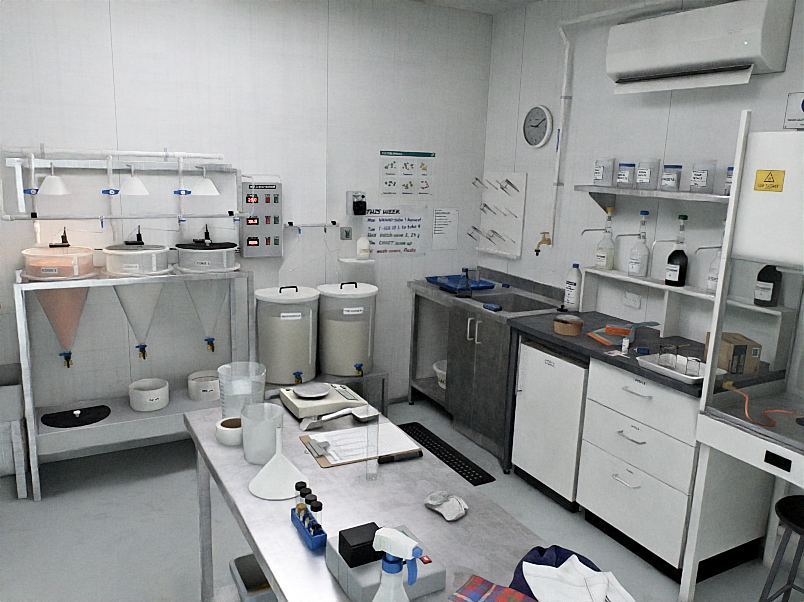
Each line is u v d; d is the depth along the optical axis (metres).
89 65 3.343
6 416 3.131
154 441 3.902
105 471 3.560
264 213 3.847
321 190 4.089
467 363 3.978
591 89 3.696
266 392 3.731
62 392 3.601
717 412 2.402
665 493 2.715
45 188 3.118
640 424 2.804
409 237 4.458
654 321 3.431
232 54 3.667
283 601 1.294
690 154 3.168
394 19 4.090
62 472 3.532
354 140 4.127
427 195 4.464
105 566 2.755
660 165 3.325
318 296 3.864
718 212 3.060
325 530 1.515
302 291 3.908
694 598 2.686
